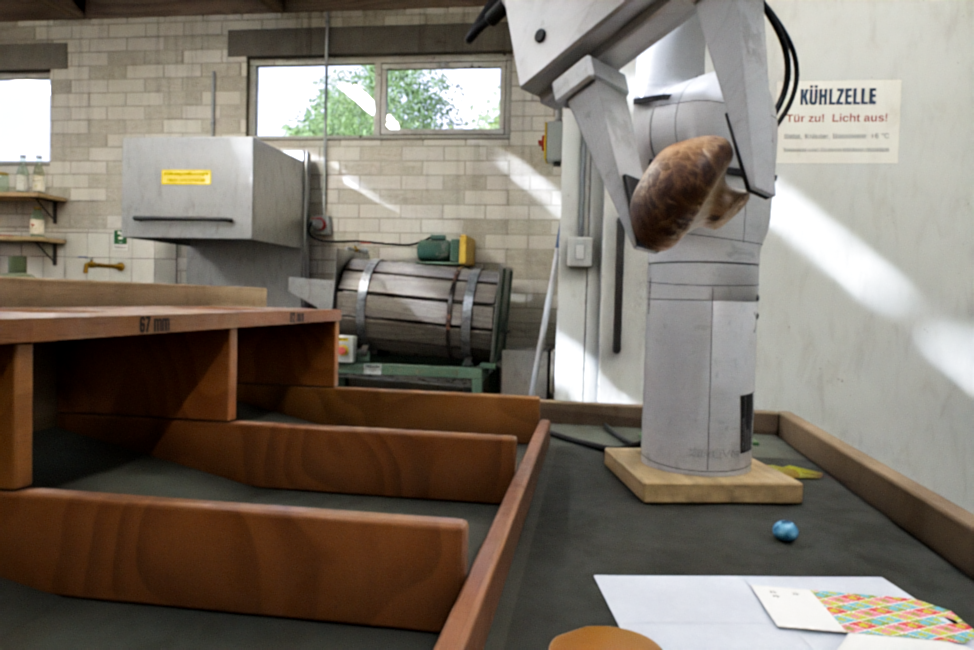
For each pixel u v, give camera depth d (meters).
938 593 0.391
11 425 0.354
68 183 4.428
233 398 0.568
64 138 4.422
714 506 0.548
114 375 0.576
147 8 4.318
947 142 1.775
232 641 0.315
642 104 0.615
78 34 4.388
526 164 4.012
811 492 0.598
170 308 0.628
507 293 3.820
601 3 0.295
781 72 1.827
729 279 0.565
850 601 0.371
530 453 0.589
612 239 1.902
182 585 0.343
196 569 0.342
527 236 4.025
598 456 0.714
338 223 4.184
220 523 0.340
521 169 4.017
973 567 0.421
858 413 1.825
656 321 0.593
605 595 0.373
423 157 4.095
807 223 1.829
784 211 1.836
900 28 1.783
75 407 0.582
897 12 1.783
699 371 0.568
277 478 0.558
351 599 0.331
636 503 0.550
